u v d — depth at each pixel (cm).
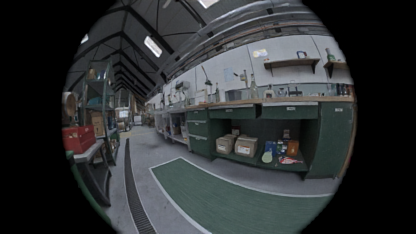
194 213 40.7
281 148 86.7
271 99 64.7
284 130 98.5
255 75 131.2
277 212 26.8
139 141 209.1
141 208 33.5
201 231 25.0
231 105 90.7
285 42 81.2
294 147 73.3
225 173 93.1
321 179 26.8
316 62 50.2
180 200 53.1
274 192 47.7
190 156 142.2
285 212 23.2
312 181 33.7
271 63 95.8
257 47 117.3
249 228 22.6
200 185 74.5
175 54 509.2
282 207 29.0
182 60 281.8
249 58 132.1
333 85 35.2
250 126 147.0
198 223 31.6
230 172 93.9
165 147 180.1
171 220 31.3
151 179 75.1
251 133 146.4
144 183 65.4
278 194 43.4
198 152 146.9
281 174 67.1
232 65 156.5
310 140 51.7
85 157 16.5
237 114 90.4
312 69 62.7
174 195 58.2
